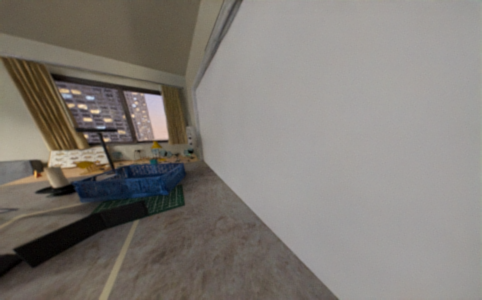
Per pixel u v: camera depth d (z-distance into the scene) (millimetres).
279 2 212
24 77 1037
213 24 639
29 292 213
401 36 112
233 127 461
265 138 307
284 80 230
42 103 1131
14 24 914
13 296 208
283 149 260
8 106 1095
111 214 346
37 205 459
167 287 221
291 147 241
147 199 501
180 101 1825
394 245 138
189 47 1153
